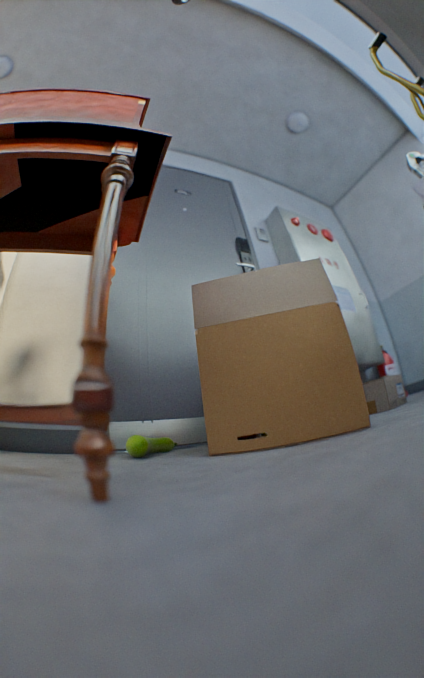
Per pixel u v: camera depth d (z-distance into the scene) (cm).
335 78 109.3
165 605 5.7
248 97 138.5
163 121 156.1
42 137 35.2
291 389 57.4
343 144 176.7
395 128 142.3
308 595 5.3
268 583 6.7
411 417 43.6
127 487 28.4
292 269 68.8
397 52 27.4
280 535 11.2
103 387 24.2
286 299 65.3
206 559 9.6
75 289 107.0
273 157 200.3
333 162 200.5
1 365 81.6
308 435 52.8
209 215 163.4
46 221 59.2
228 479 29.6
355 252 240.4
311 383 56.5
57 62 78.6
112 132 39.7
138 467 47.7
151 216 142.9
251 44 90.3
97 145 40.1
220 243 155.3
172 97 134.9
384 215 197.8
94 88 112.1
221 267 146.9
